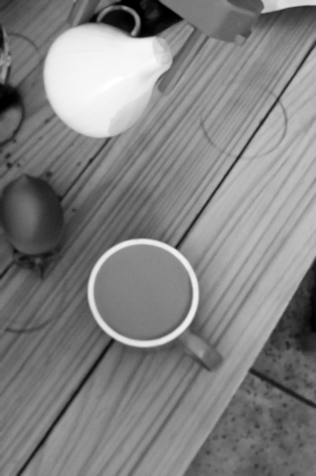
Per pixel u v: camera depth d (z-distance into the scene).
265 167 0.559
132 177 0.528
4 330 0.432
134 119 0.380
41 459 0.383
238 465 1.113
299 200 0.548
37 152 0.522
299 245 0.525
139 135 0.550
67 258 0.477
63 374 0.426
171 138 0.556
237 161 0.558
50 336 0.439
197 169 0.545
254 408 1.189
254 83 0.605
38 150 0.523
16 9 0.595
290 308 1.328
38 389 0.414
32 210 0.430
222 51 0.617
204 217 0.522
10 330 0.433
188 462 0.408
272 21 0.650
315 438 1.173
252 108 0.590
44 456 0.385
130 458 0.400
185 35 0.620
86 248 0.485
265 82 0.608
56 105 0.354
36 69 0.564
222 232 0.518
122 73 0.354
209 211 0.526
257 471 1.112
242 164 0.556
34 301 0.451
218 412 0.435
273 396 1.211
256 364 1.244
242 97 0.594
